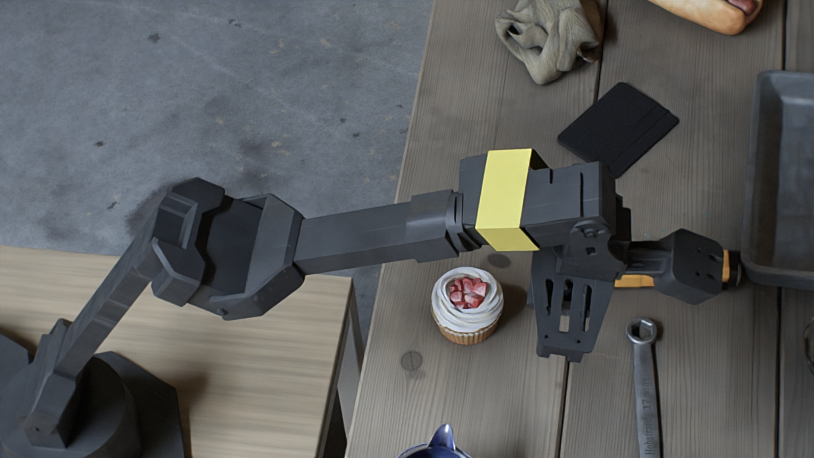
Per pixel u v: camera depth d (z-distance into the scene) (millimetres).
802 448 1387
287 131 2764
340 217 1243
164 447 1576
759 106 1571
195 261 1238
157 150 2757
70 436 1505
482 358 1461
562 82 1651
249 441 1584
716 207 1545
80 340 1379
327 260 1230
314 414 1598
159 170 2730
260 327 1663
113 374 1543
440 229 1186
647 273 1220
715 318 1470
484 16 1713
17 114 2826
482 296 1442
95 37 2925
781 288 1491
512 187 1168
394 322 1490
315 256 1229
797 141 1581
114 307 1327
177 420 1593
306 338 1651
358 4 2933
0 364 1592
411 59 2845
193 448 1583
